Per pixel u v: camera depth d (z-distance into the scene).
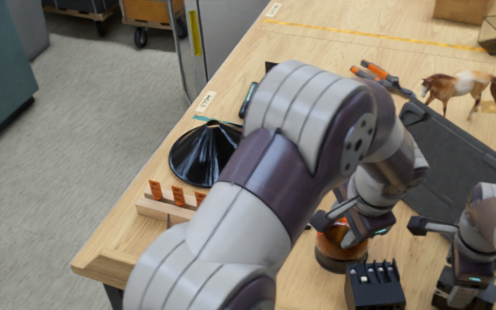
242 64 1.547
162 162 1.264
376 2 1.763
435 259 1.013
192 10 2.120
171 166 1.236
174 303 0.375
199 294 0.370
